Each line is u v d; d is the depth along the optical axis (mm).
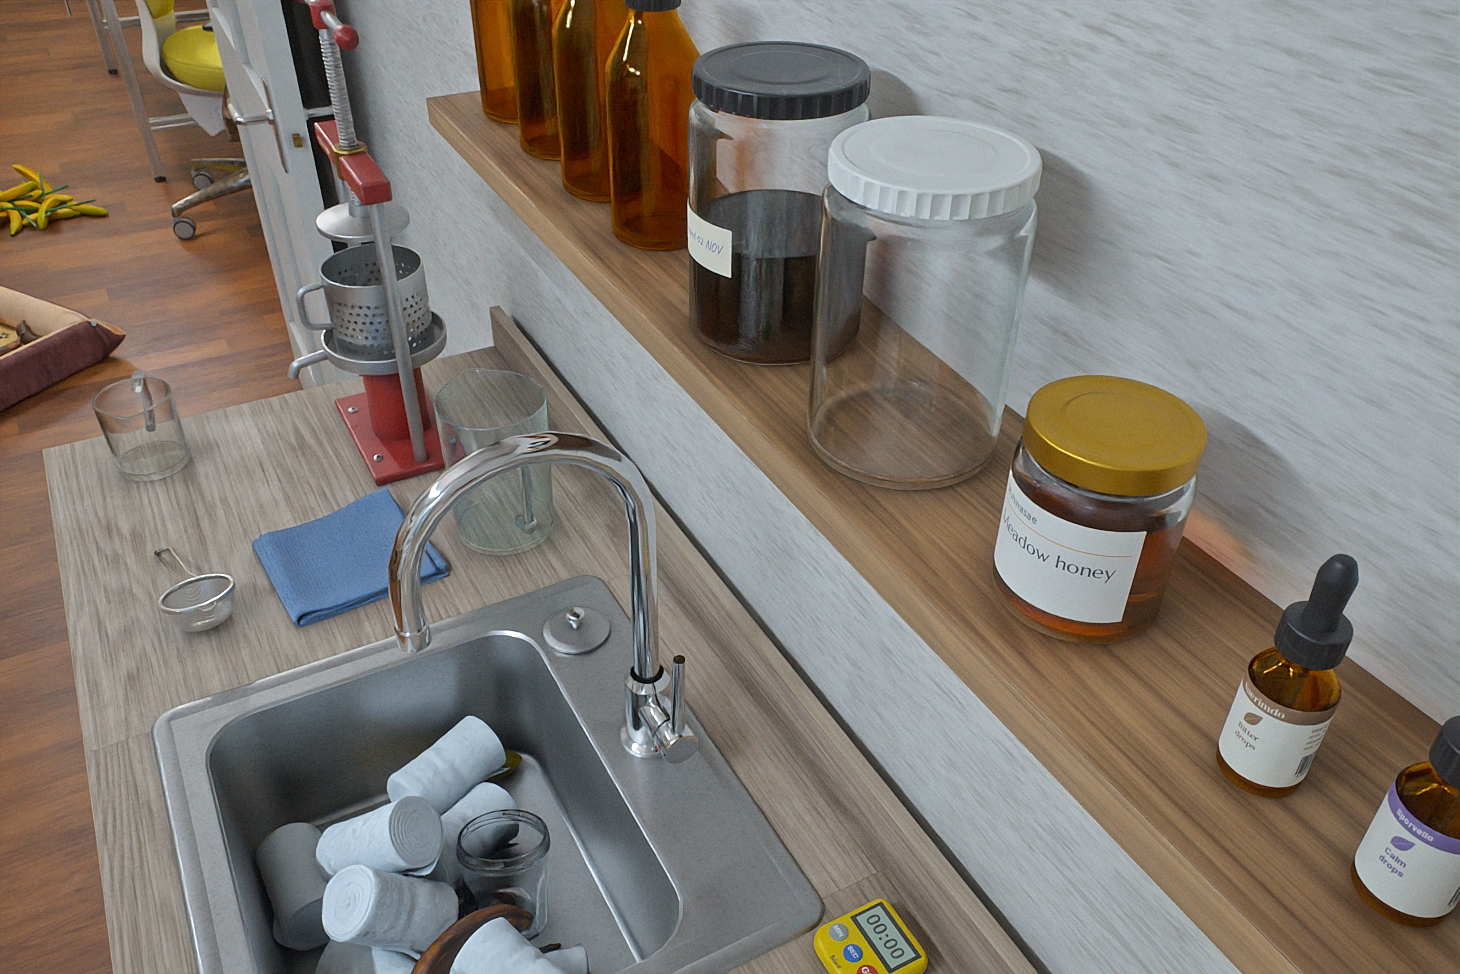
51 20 5932
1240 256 538
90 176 4375
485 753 1178
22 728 2246
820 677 1071
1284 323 527
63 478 1401
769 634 1149
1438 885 417
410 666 1170
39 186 4165
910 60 710
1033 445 516
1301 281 514
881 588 609
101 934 1905
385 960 1019
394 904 997
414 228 2056
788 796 1038
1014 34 626
